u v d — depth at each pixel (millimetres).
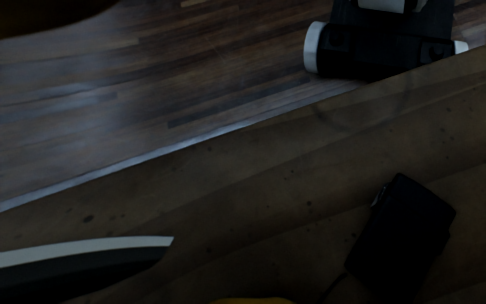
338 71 1106
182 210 216
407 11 638
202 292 203
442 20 1062
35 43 1223
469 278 202
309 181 221
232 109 1145
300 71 1187
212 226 213
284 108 1144
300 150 227
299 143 229
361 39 1019
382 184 220
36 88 1176
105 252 128
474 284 201
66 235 216
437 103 237
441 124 232
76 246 123
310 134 231
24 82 1183
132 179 223
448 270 204
